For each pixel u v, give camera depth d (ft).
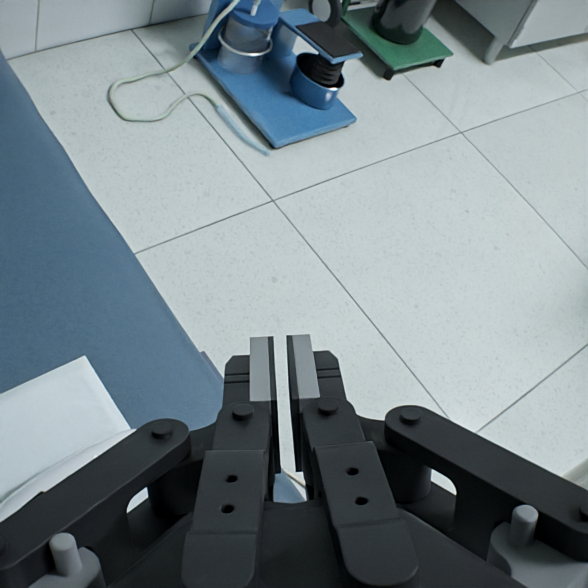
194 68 5.421
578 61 7.367
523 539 0.433
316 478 0.485
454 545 0.418
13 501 1.024
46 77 4.942
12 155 1.529
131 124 4.896
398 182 5.311
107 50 5.281
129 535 0.488
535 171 5.906
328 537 0.429
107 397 1.266
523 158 5.960
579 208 5.805
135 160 4.717
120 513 0.477
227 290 4.334
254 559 0.375
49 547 0.425
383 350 4.405
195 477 0.530
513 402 4.461
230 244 4.538
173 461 0.516
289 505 0.462
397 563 0.368
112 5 5.174
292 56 5.681
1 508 1.016
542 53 7.193
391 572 0.362
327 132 5.408
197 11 5.793
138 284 1.444
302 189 4.993
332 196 5.032
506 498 0.454
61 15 4.941
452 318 4.707
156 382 1.331
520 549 0.436
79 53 5.180
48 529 0.432
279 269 4.534
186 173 4.775
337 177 5.160
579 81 7.098
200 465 0.528
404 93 5.987
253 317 4.277
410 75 6.173
